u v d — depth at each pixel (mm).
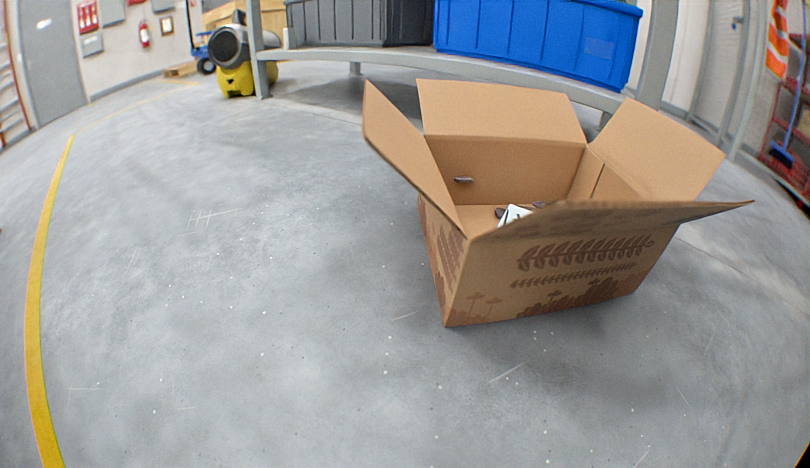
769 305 194
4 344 147
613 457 148
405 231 442
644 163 311
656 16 284
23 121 1780
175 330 277
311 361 267
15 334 175
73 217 451
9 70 1262
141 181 584
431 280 361
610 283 287
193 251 393
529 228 166
